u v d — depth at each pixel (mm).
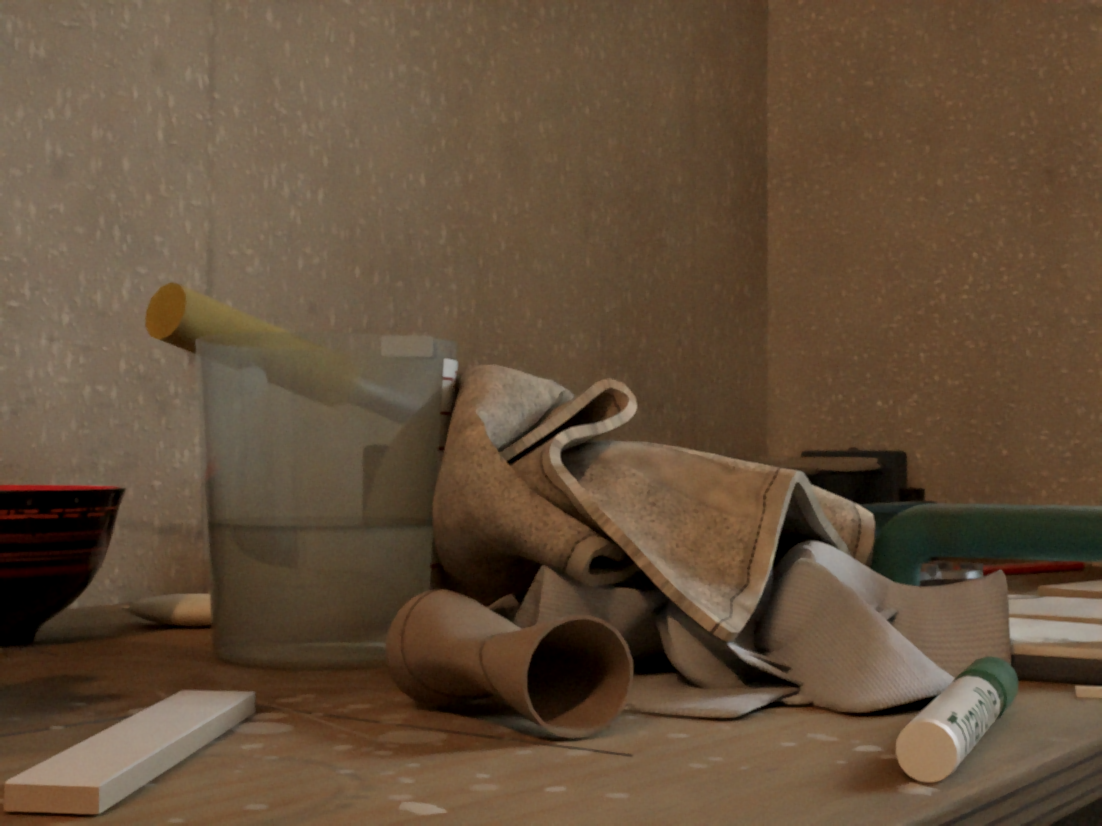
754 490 556
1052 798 421
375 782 386
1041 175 1296
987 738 451
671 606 525
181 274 898
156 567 881
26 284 816
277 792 374
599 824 343
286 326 963
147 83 881
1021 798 403
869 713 494
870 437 1381
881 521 1079
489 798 369
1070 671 560
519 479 535
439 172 1080
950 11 1347
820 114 1419
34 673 576
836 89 1410
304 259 976
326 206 992
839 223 1404
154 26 886
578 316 1208
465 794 373
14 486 727
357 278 1014
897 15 1376
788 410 1430
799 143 1430
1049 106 1293
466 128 1104
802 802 366
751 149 1426
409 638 481
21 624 652
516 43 1151
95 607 827
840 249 1403
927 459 1348
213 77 920
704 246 1358
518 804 362
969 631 566
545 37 1179
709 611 512
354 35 1015
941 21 1352
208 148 916
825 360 1409
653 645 563
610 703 457
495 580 608
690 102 1343
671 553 541
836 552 587
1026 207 1302
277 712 491
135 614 731
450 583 627
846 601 529
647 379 1283
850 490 1323
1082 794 440
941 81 1350
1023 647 569
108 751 385
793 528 595
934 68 1354
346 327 1005
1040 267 1294
